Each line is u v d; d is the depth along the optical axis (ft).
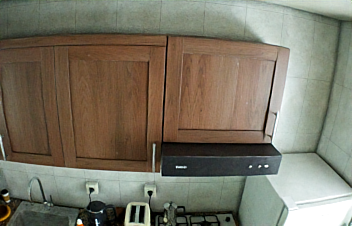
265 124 4.098
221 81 3.794
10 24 4.109
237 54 3.639
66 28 4.293
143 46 3.503
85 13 4.233
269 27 4.572
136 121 3.918
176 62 3.619
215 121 4.016
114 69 3.609
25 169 5.273
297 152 5.635
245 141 4.159
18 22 4.121
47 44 3.347
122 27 4.393
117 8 4.261
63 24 4.259
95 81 3.647
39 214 5.293
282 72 3.782
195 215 5.781
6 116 3.705
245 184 5.650
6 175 5.306
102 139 3.983
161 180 5.590
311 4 3.506
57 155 4.000
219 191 5.828
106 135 3.963
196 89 3.810
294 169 4.817
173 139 4.043
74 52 3.442
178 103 3.838
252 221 4.998
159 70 3.641
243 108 3.975
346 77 4.554
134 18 4.354
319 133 5.509
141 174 5.497
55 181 5.433
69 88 3.641
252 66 3.744
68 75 3.556
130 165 4.157
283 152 5.594
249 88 3.865
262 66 3.754
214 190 5.804
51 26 4.244
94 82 3.651
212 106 3.924
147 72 3.664
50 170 5.320
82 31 4.347
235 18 4.478
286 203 3.712
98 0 4.173
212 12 4.415
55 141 3.907
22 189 5.476
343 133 4.638
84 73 3.590
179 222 5.590
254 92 3.894
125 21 4.359
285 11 4.470
